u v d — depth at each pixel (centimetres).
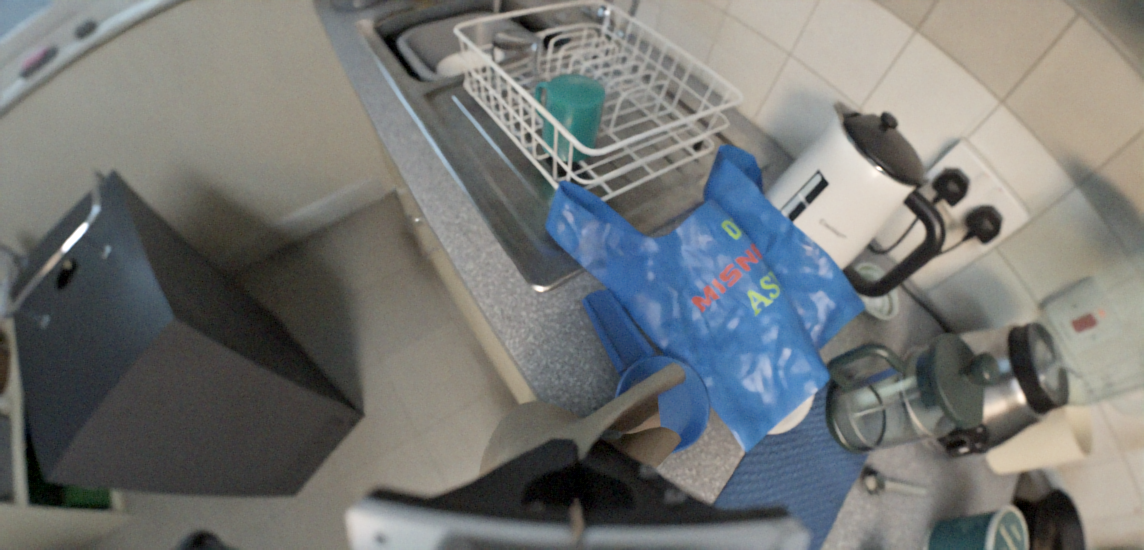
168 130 76.5
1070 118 22.8
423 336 130.7
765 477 35.2
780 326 37.3
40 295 35.7
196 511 85.5
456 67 84.3
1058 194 27.4
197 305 53.7
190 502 86.3
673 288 42.1
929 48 34.8
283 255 138.5
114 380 33.9
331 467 103.9
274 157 110.7
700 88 70.0
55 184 55.7
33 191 50.5
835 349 44.1
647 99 65.7
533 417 30.8
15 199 46.4
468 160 52.0
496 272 43.9
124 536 71.9
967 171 36.0
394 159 51.2
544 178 52.6
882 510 33.8
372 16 74.3
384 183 155.0
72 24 41.3
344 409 100.0
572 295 43.6
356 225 150.0
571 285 44.3
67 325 35.1
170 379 43.2
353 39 68.2
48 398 28.9
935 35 33.2
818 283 40.5
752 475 35.2
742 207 46.8
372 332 128.6
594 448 12.3
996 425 27.9
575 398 37.9
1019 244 34.5
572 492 11.2
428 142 53.4
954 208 39.6
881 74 42.6
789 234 42.0
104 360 34.7
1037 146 27.9
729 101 69.5
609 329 41.3
